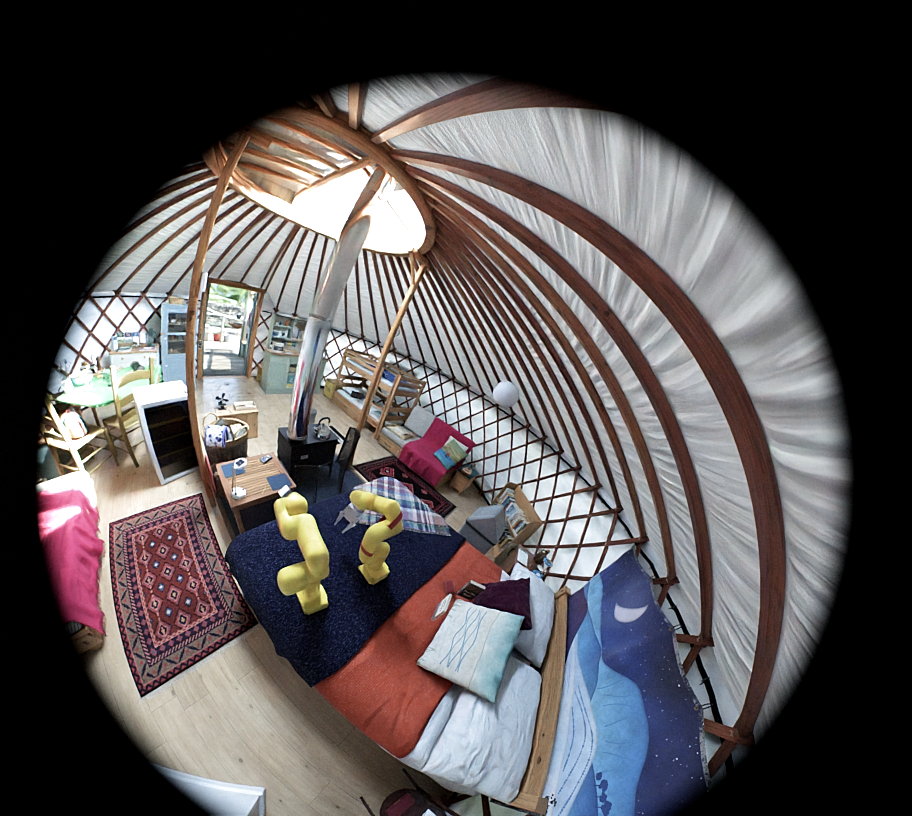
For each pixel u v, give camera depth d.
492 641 0.814
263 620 0.662
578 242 0.275
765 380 0.084
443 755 0.423
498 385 2.181
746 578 0.192
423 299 2.179
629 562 1.047
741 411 0.137
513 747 0.464
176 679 0.370
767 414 0.101
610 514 1.563
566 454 2.439
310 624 0.727
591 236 0.200
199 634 0.633
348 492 1.546
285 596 0.758
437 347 3.349
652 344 0.314
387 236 1.216
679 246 0.092
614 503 1.570
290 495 0.651
